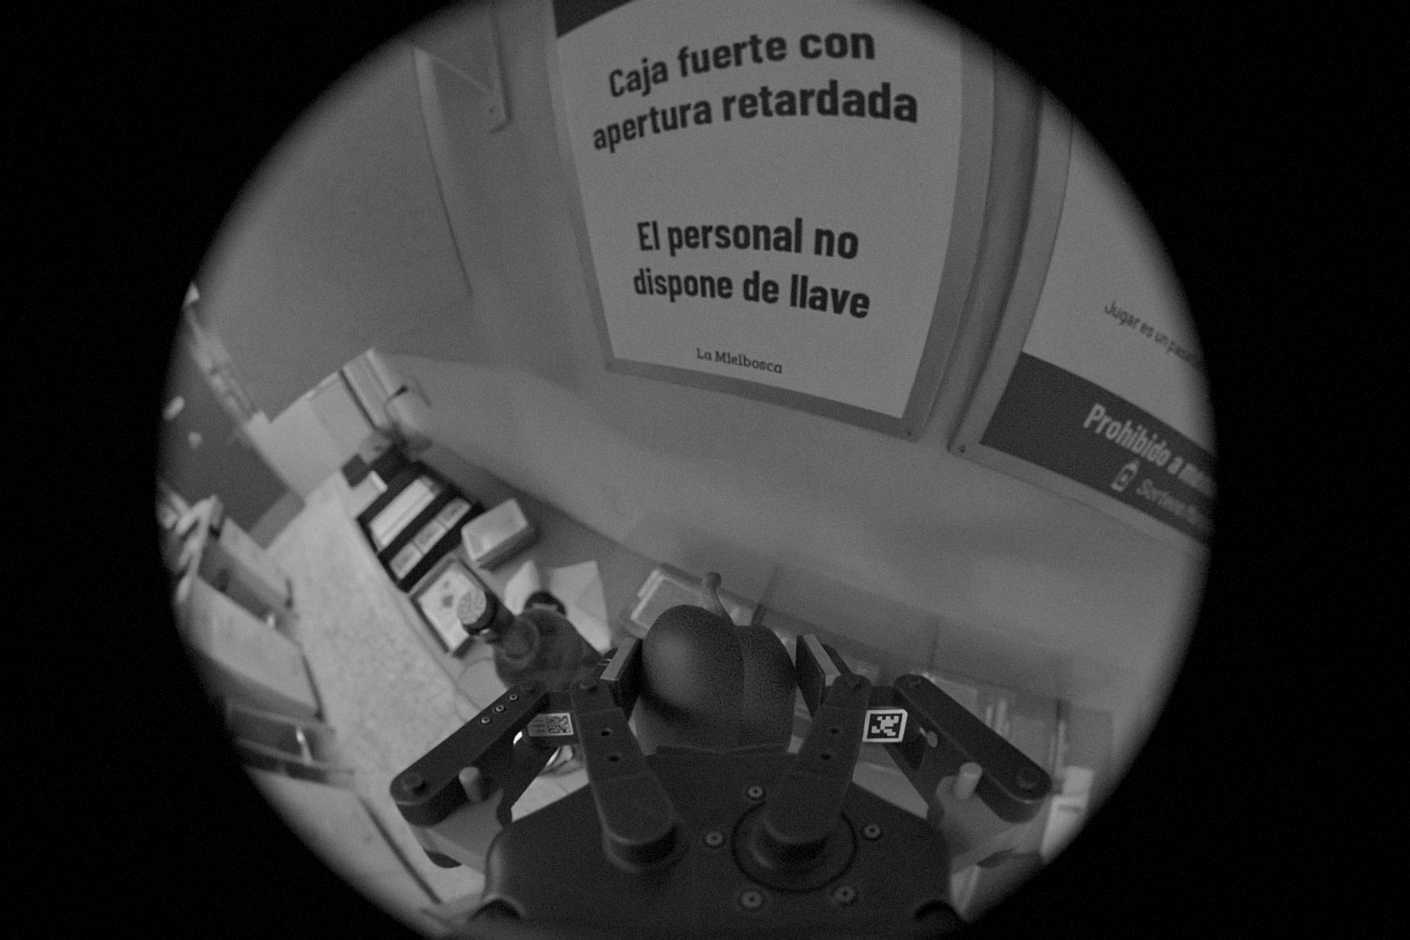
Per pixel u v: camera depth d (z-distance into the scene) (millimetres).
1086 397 94
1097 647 164
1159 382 59
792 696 113
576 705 79
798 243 136
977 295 113
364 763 752
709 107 102
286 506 1848
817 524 279
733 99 96
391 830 570
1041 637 206
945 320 123
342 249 161
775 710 106
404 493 666
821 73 72
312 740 738
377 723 907
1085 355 85
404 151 159
